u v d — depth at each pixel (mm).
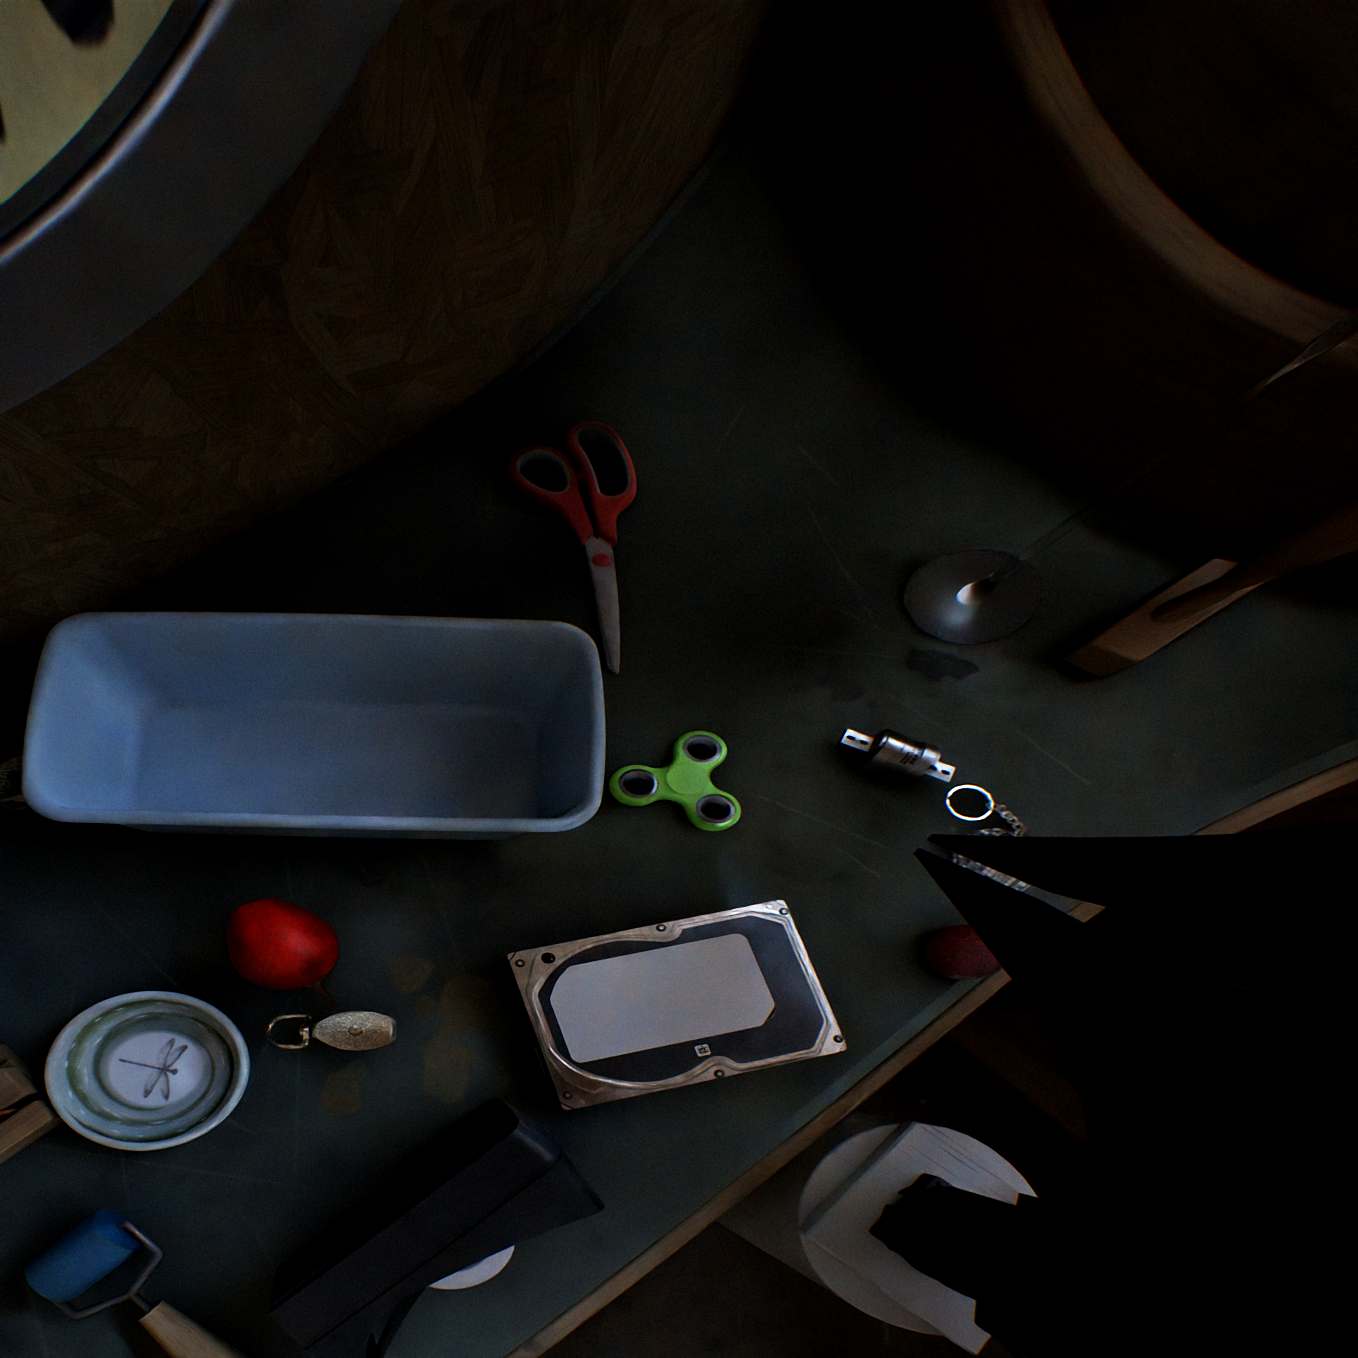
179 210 153
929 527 459
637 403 470
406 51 357
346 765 411
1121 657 424
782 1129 382
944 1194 381
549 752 395
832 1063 390
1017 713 436
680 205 486
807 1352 1152
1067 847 102
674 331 477
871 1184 405
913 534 458
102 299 151
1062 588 452
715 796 408
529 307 455
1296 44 439
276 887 398
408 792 410
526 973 367
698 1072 360
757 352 476
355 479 452
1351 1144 65
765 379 474
